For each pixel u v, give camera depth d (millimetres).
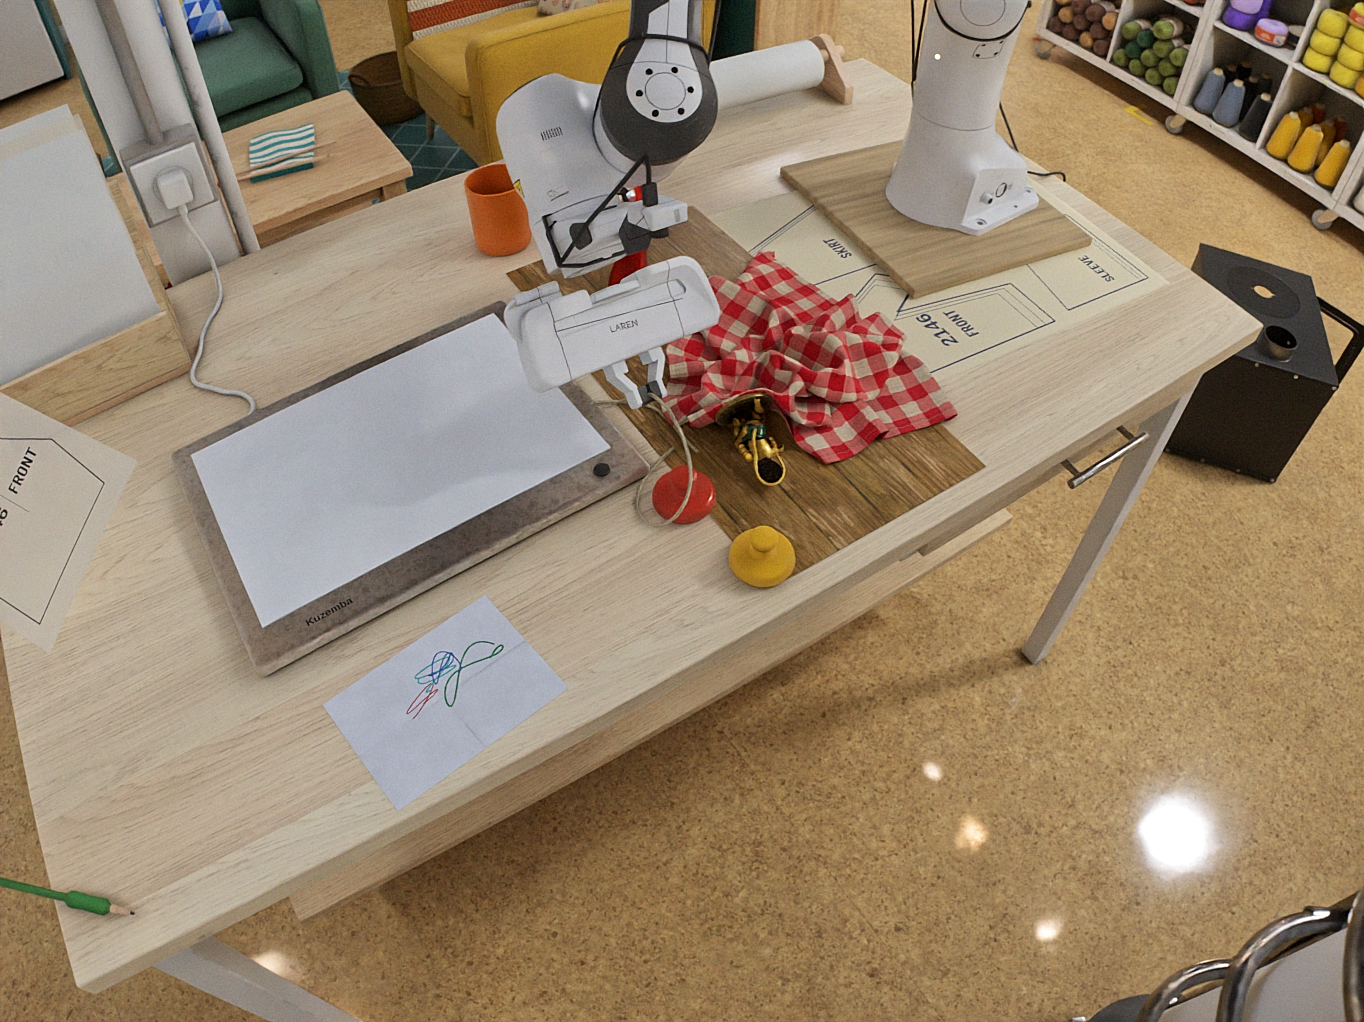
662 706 1466
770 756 1725
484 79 2306
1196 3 2952
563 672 811
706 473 948
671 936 1517
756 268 1128
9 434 876
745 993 1458
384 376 1003
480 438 946
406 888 1554
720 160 1318
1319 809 1628
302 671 804
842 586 886
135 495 927
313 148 2200
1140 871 1571
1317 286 2688
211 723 769
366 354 1058
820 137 1368
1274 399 1974
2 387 906
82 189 872
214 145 1102
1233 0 2763
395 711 783
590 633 835
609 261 877
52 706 770
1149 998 957
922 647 1869
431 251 1180
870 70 1525
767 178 1289
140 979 1418
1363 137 2595
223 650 815
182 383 1033
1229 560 2005
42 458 862
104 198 892
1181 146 3201
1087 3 3293
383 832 720
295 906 1249
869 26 3725
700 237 1194
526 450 937
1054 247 1185
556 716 785
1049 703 1789
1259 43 2759
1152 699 1790
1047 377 1047
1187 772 1689
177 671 799
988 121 1100
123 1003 1390
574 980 1467
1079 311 1124
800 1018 1431
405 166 2170
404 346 1034
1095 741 1736
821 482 942
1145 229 2821
